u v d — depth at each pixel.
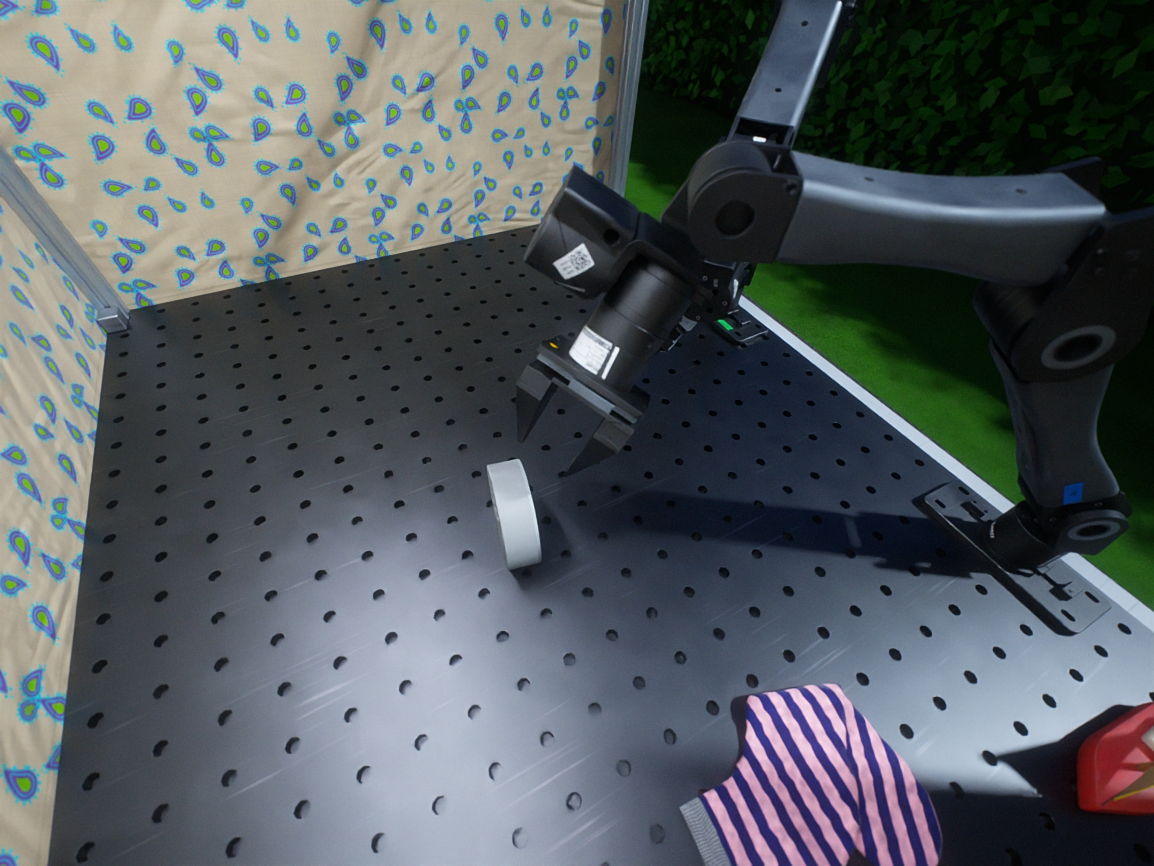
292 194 0.805
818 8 0.490
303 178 0.797
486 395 0.711
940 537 0.584
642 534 0.571
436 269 0.927
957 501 0.608
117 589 0.503
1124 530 0.456
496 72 0.825
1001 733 0.449
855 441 0.681
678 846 0.388
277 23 0.659
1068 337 0.318
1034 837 0.400
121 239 0.739
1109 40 2.300
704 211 0.303
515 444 0.652
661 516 0.588
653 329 0.366
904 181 0.304
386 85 0.764
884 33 3.111
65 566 0.496
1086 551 0.489
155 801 0.393
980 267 0.302
